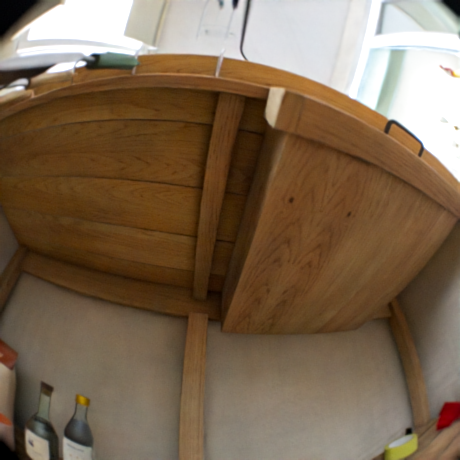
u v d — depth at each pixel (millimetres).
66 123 272
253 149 354
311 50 1280
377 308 508
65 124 276
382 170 229
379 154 195
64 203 402
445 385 304
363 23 756
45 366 312
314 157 225
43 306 446
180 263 552
